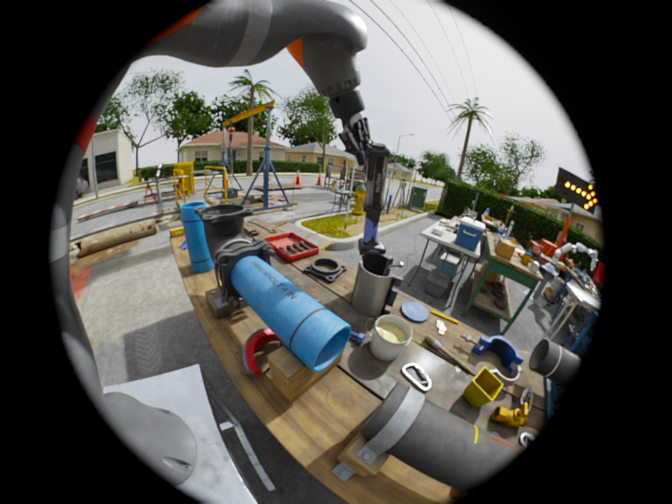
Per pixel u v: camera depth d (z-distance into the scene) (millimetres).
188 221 708
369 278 657
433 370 504
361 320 700
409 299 841
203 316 604
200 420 339
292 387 357
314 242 2995
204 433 311
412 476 229
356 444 240
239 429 704
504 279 2313
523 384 388
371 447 227
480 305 1721
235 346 525
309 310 376
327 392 437
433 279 2168
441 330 654
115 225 3141
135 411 176
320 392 435
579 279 1348
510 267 1428
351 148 390
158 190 4717
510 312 1591
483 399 333
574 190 2234
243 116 4353
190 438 275
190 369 466
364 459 213
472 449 150
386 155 410
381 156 412
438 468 152
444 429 192
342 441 320
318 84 295
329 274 921
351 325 673
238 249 536
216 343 518
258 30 129
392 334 570
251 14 104
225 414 627
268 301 408
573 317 1299
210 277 816
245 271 486
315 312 373
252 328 602
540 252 3244
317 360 388
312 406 397
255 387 420
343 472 248
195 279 783
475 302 1758
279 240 1266
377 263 818
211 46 115
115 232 2244
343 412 389
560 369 265
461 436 174
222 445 298
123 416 134
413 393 259
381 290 663
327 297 805
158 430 203
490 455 128
